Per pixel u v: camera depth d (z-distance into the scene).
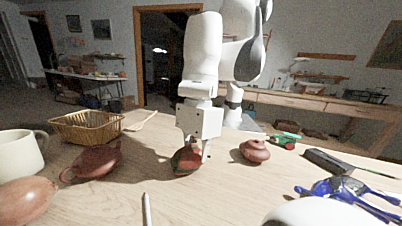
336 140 1.849
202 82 0.250
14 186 0.186
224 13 0.403
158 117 0.723
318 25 1.764
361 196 0.272
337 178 0.305
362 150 1.623
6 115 2.130
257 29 0.316
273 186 0.333
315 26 1.777
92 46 3.144
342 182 0.297
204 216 0.244
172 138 0.514
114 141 0.451
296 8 1.781
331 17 1.701
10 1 3.357
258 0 0.481
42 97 3.279
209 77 0.265
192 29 0.249
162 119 0.701
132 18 2.589
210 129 0.277
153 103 3.891
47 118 2.185
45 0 3.065
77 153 0.373
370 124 1.920
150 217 0.228
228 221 0.240
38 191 0.198
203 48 0.248
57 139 0.427
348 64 1.791
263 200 0.291
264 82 2.194
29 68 3.962
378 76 1.734
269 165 0.415
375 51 1.659
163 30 4.362
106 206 0.243
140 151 0.413
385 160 1.988
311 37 1.825
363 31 1.649
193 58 0.260
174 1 2.245
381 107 1.373
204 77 0.262
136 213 0.237
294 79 2.008
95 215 0.226
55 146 0.392
